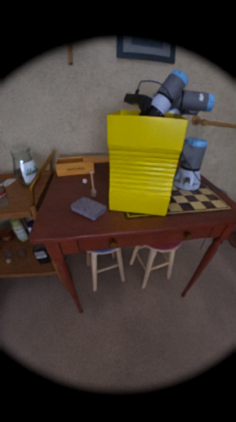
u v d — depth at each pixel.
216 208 0.584
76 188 0.686
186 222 0.517
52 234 0.464
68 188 0.685
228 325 0.860
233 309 0.938
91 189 0.681
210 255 0.721
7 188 0.777
